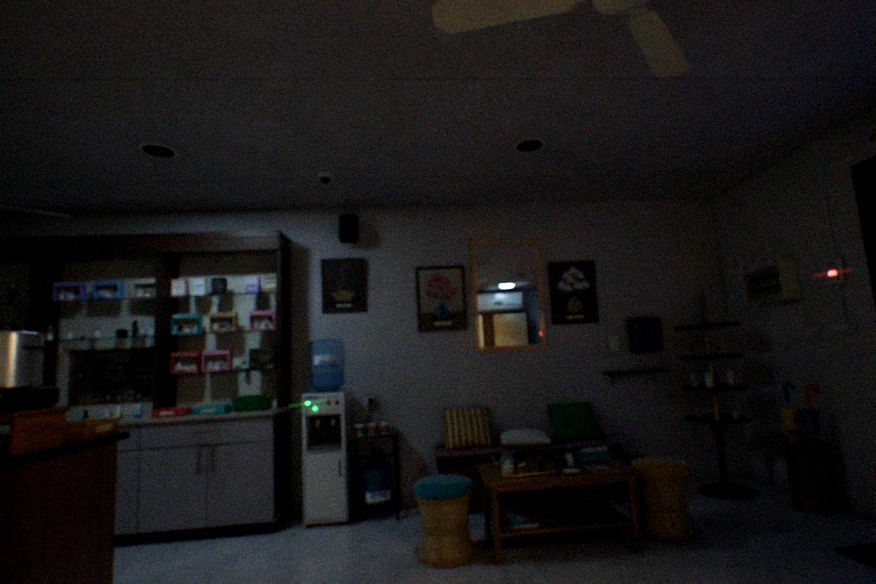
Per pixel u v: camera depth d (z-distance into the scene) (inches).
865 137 111.45
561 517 109.45
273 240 142.63
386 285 155.22
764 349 147.46
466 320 155.07
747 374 155.70
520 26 76.47
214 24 72.25
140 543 125.05
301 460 145.73
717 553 99.72
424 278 155.49
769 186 142.22
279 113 98.26
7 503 56.21
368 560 106.19
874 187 114.22
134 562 112.66
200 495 125.76
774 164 139.85
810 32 82.03
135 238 139.23
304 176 131.06
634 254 164.10
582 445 136.97
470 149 120.10
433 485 103.94
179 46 76.63
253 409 131.67
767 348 146.16
